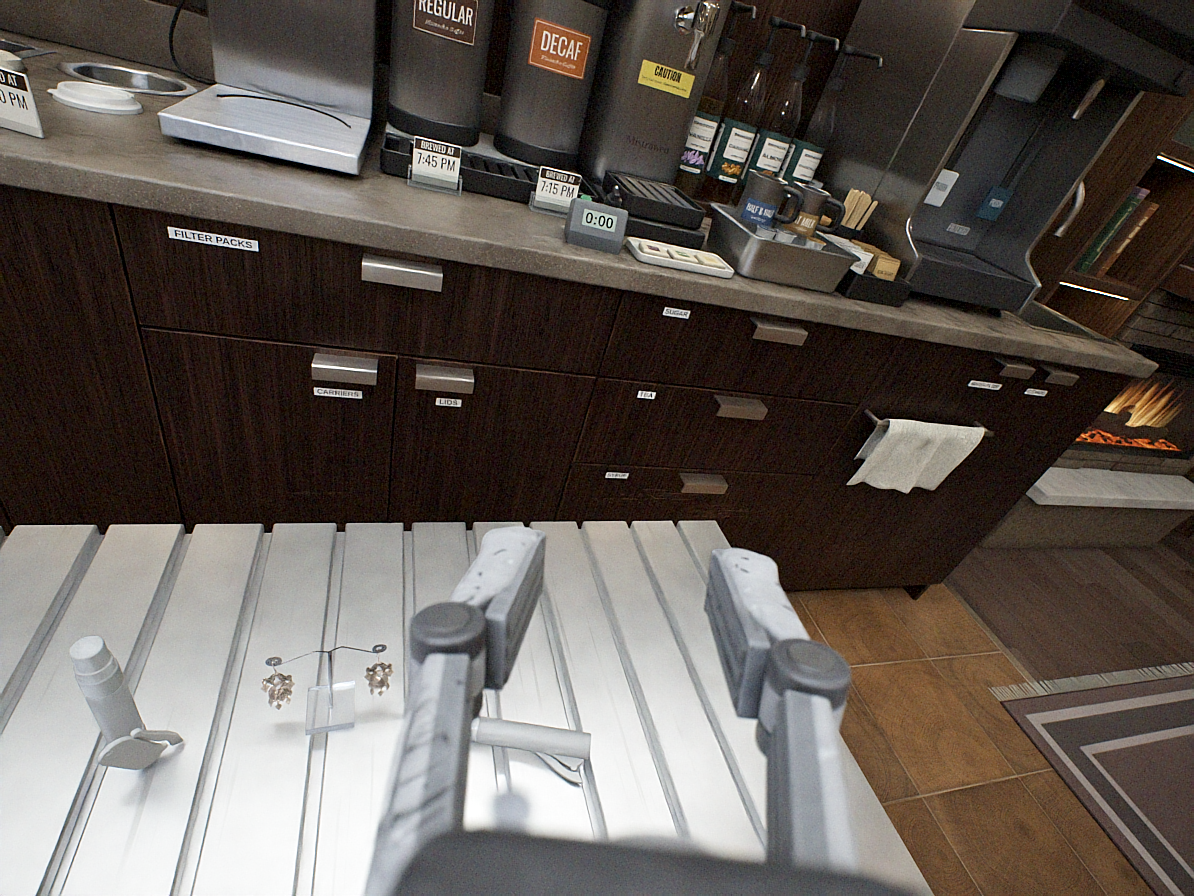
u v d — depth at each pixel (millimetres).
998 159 1166
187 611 421
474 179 901
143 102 840
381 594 475
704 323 934
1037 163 1178
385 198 778
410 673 87
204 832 323
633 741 431
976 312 1203
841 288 1015
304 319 775
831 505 1341
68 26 976
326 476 946
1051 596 2025
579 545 582
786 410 1106
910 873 407
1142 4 836
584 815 381
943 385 1169
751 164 1238
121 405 790
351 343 812
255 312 754
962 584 1943
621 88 983
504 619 92
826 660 85
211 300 732
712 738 450
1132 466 2284
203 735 360
